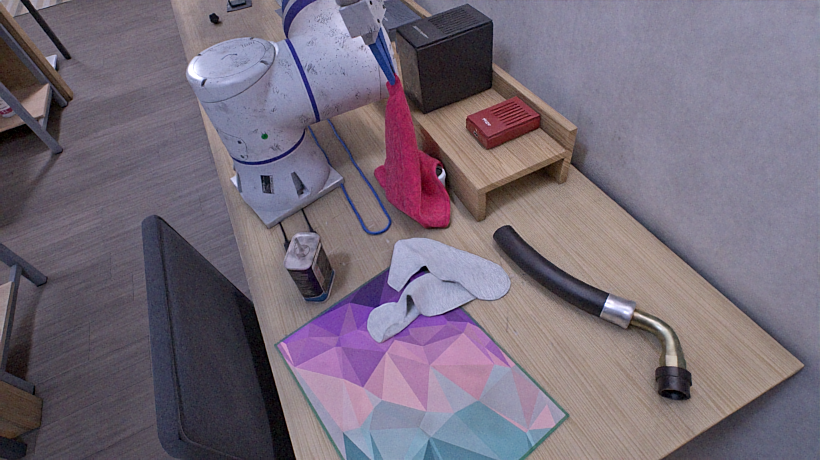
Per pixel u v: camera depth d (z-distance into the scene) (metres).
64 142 2.715
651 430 0.578
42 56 2.882
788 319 0.614
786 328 0.623
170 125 2.694
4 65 2.773
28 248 2.142
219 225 2.086
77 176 2.472
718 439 0.860
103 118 2.843
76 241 2.133
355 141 1.048
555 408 0.608
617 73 0.714
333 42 0.770
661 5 0.595
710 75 0.573
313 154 0.907
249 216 0.927
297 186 0.908
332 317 0.743
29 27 4.037
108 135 2.706
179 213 2.173
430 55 0.838
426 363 0.672
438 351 0.682
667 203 0.730
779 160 0.537
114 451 1.462
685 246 0.733
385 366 0.676
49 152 2.663
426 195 0.877
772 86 0.510
